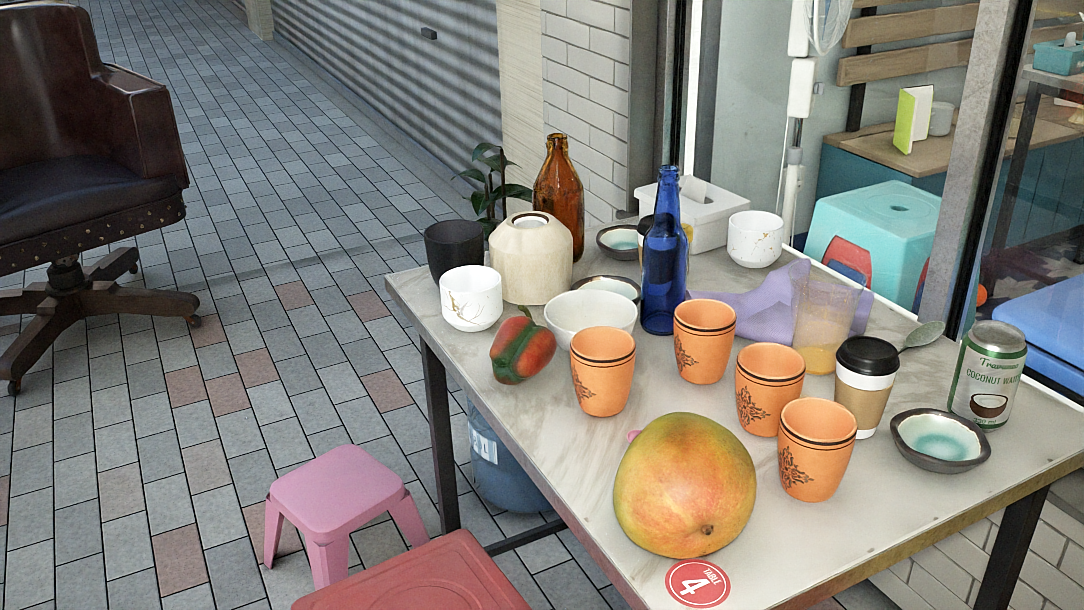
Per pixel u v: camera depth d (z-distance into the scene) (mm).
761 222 1354
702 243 1364
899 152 2649
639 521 749
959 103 3077
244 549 1839
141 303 2641
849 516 839
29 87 2556
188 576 1772
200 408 2308
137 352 2573
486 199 2209
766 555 798
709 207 1358
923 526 824
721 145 2641
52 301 2558
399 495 1696
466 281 1210
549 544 1835
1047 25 3128
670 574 780
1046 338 1529
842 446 813
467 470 2057
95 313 2660
